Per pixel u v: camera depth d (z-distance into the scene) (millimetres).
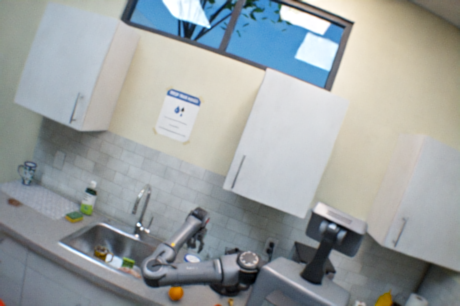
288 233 1837
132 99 1839
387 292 1827
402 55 1724
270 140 1477
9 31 1861
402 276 1814
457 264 1460
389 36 1721
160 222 1879
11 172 1928
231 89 1801
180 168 1848
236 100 1804
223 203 1847
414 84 1732
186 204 1861
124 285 1289
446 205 1444
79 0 1816
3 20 1859
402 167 1582
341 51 1776
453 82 1712
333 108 1449
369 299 1837
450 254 1459
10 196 1567
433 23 1694
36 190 1796
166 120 1835
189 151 1840
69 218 1623
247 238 1854
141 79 1828
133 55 1816
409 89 1736
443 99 1725
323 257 913
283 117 1466
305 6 1770
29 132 1898
